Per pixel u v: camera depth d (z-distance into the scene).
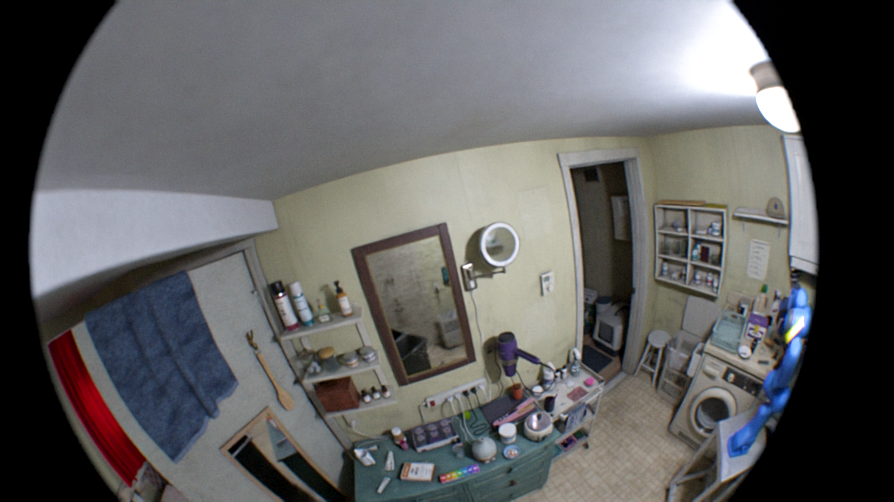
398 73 0.277
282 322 0.987
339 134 0.455
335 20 0.142
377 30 0.174
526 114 0.596
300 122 0.333
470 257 1.122
